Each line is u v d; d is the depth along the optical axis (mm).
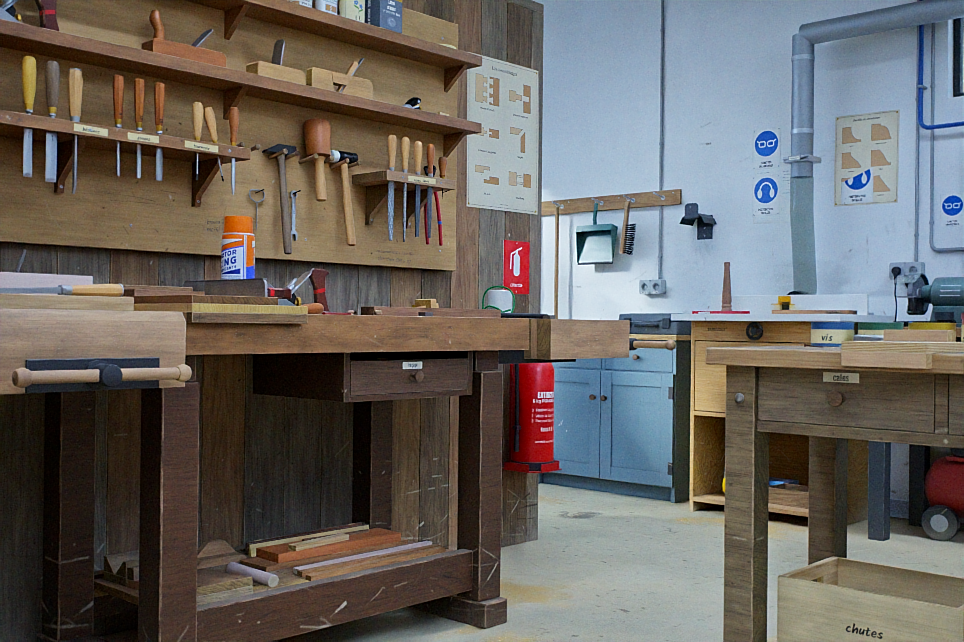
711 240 5362
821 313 4424
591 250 5802
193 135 2937
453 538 3764
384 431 3265
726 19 5317
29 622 2647
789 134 5076
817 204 4976
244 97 3059
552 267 6071
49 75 2475
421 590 2784
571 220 5980
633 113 5698
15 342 1842
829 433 1984
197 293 2503
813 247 4987
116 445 2816
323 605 2543
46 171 2482
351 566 2705
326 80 3183
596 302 5854
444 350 2764
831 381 1982
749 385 2085
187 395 2239
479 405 2918
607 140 5814
